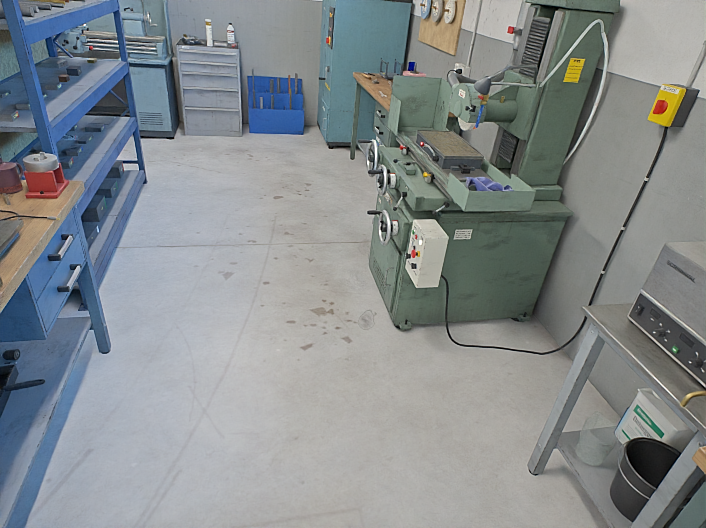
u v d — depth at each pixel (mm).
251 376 2198
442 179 2167
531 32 2229
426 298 2500
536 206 2392
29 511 1595
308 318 2603
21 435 1610
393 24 4590
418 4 4489
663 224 1926
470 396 2217
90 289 2040
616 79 2144
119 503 1642
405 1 4499
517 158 2384
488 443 1998
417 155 2454
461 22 3615
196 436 1897
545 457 1824
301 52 5371
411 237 2222
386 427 2019
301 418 2019
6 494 1437
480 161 2254
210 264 2977
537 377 2370
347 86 4810
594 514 1770
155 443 1854
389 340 2507
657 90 1936
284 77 5475
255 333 2457
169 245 3127
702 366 1230
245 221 3518
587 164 2339
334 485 1770
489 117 2304
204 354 2293
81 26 4533
